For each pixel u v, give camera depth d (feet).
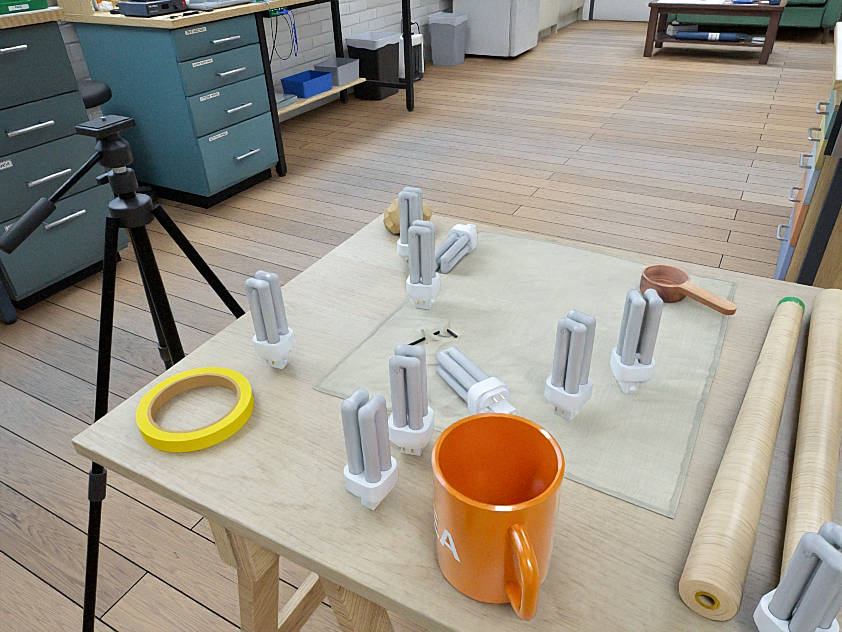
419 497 1.568
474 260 2.610
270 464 1.679
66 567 4.207
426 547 1.444
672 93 14.051
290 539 1.475
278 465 1.675
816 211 5.694
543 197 9.282
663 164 10.281
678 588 1.338
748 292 2.333
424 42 17.422
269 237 8.430
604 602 1.317
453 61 17.136
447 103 13.968
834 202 5.443
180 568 4.171
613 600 1.320
